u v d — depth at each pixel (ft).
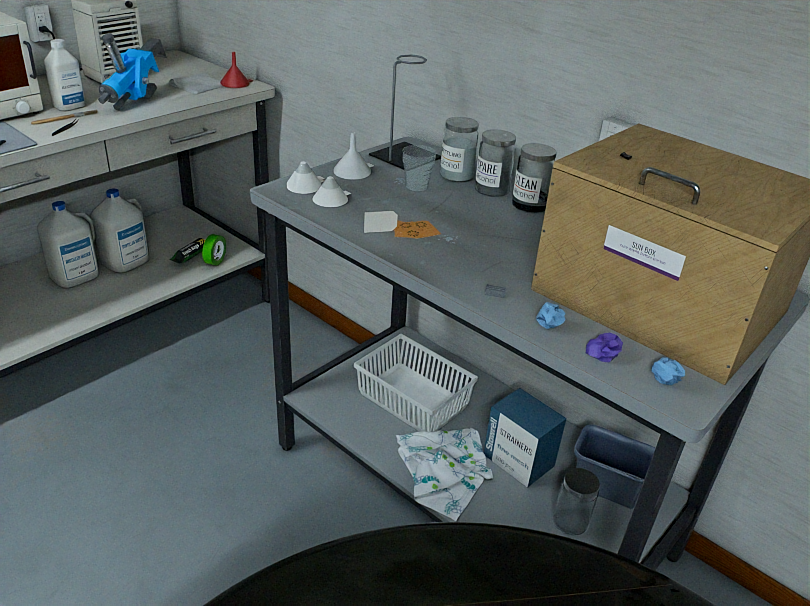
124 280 8.564
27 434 7.421
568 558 3.628
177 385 8.227
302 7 7.513
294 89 8.116
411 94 6.932
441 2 6.273
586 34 5.459
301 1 7.488
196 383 8.277
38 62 8.113
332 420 6.777
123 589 5.999
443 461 6.170
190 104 7.540
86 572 6.107
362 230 5.401
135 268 8.803
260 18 8.053
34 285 8.361
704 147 4.708
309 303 9.527
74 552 6.267
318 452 7.490
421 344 7.855
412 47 6.697
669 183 4.156
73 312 7.959
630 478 5.814
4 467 7.022
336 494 7.033
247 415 7.887
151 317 9.300
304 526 6.686
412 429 6.740
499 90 6.213
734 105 4.903
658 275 4.127
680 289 4.062
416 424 6.786
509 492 6.159
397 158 6.559
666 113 5.265
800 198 4.106
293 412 7.054
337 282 8.963
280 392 7.025
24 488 6.822
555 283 4.672
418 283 4.850
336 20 7.243
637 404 3.965
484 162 5.892
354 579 3.456
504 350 7.391
